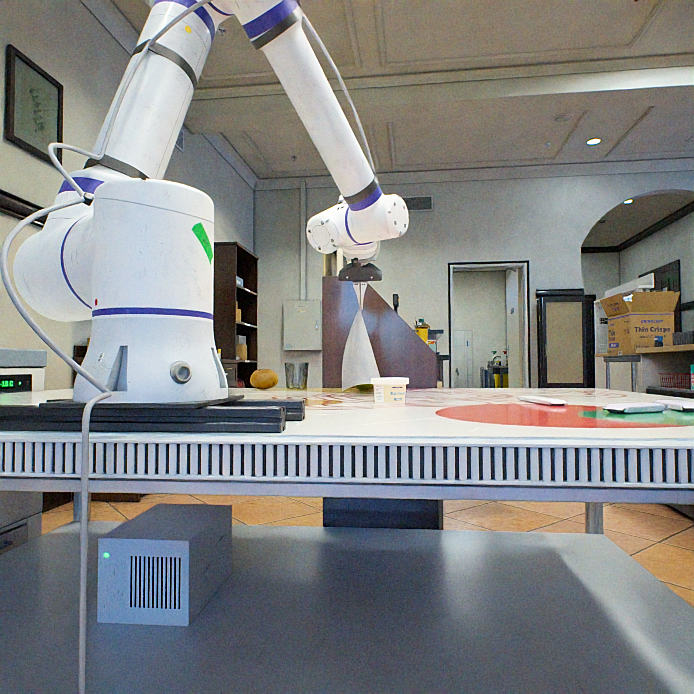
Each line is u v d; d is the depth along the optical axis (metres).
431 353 1.935
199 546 1.207
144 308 0.657
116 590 1.159
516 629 1.124
